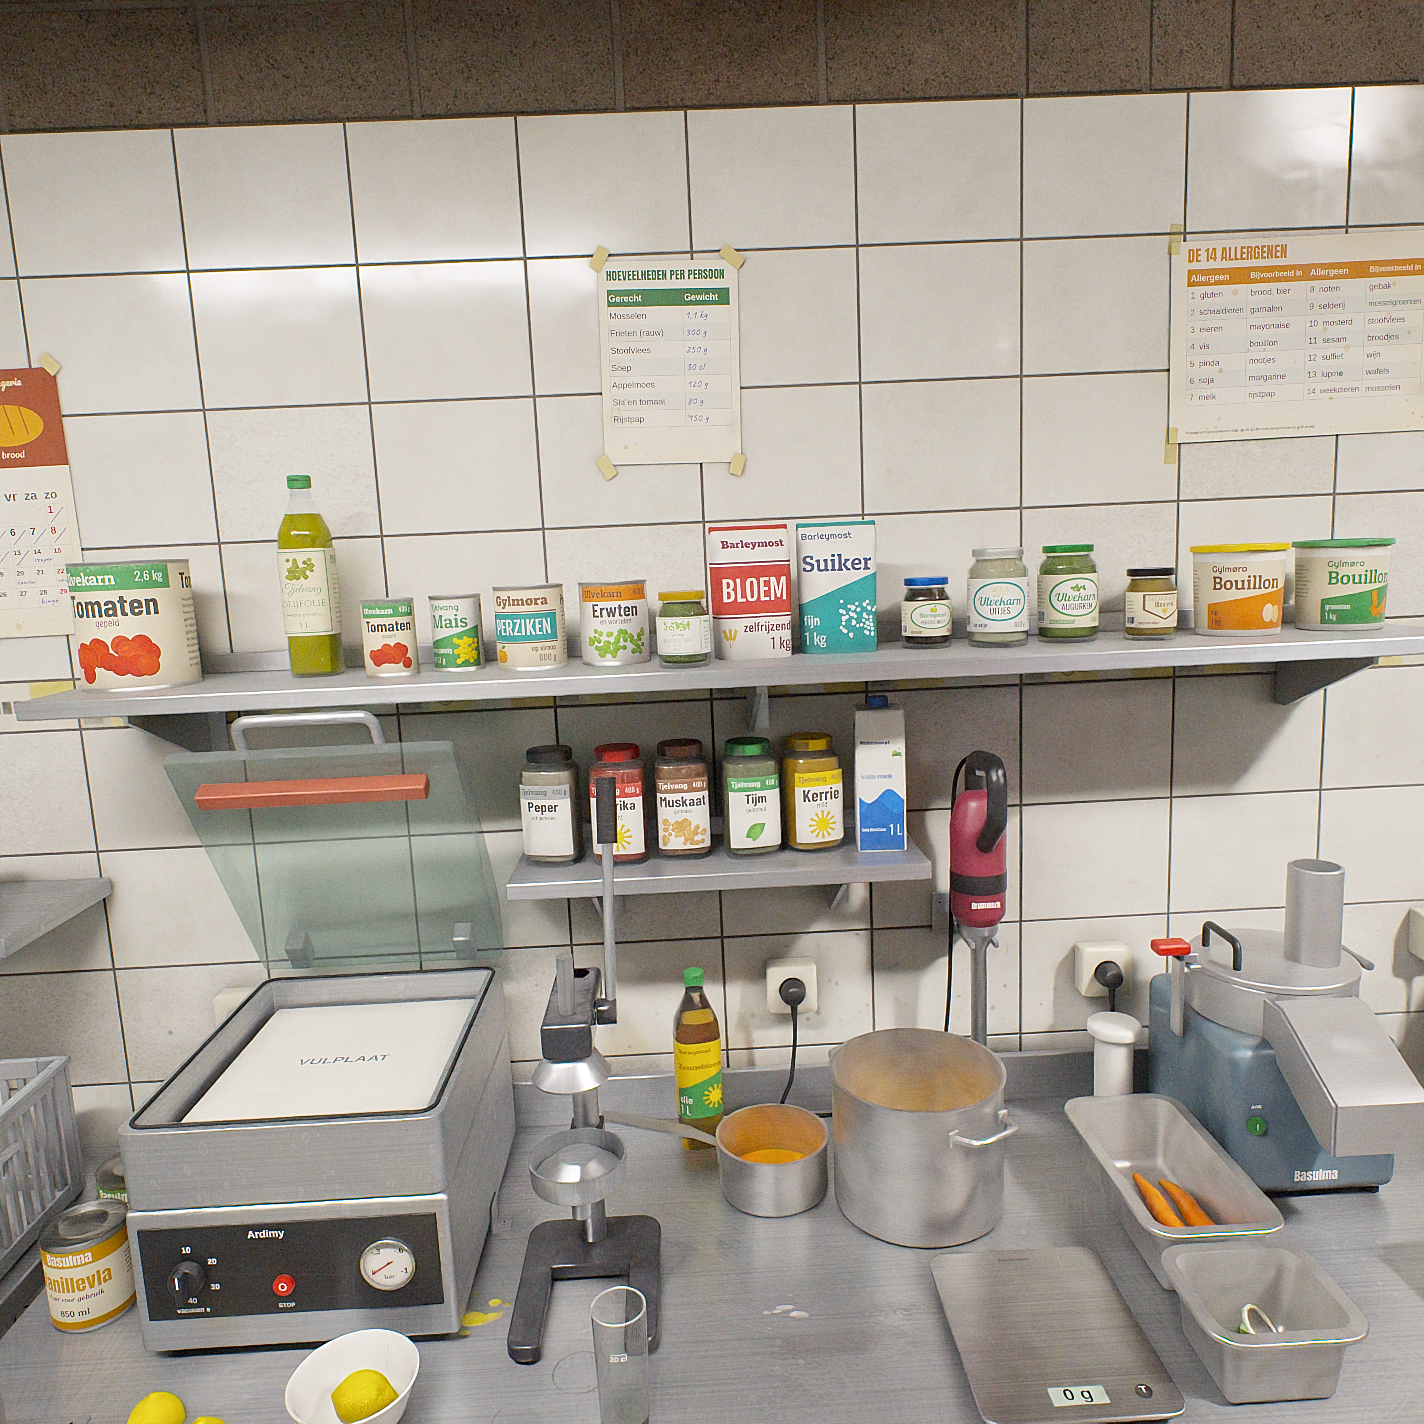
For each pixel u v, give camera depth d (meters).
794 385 1.615
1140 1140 1.569
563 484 1.627
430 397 1.601
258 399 1.594
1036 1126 1.687
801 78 1.554
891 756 1.547
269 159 1.543
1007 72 1.562
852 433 1.627
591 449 1.620
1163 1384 1.142
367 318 1.581
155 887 1.705
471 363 1.595
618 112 1.548
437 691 1.389
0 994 1.725
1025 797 1.725
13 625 1.631
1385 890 1.768
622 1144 1.304
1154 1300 1.296
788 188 1.570
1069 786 1.724
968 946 1.626
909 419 1.627
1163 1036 1.645
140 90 1.531
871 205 1.577
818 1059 1.785
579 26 1.536
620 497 1.632
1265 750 1.725
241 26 1.522
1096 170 1.579
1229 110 1.571
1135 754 1.719
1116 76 1.567
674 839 1.560
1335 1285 1.169
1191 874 1.754
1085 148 1.574
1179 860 1.750
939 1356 1.223
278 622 1.646
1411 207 1.600
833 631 1.525
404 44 1.533
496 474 1.621
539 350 1.595
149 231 1.553
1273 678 1.707
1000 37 1.555
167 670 1.465
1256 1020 1.465
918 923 1.753
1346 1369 1.178
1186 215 1.594
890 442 1.631
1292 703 1.671
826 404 1.619
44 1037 1.739
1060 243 1.593
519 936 1.736
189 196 1.547
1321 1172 1.457
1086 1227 1.438
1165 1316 1.269
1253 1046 1.441
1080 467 1.646
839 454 1.632
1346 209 1.600
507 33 1.534
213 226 1.554
